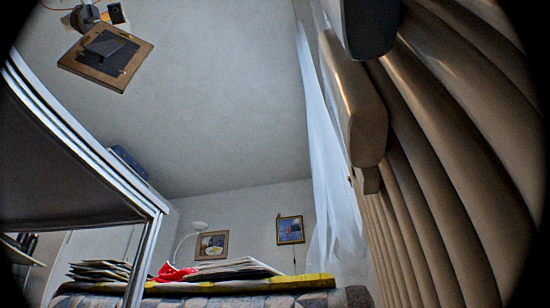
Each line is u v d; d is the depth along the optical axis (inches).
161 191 150.68
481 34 5.01
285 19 74.46
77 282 34.84
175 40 79.14
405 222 9.45
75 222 31.24
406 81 6.92
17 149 20.50
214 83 92.31
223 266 34.18
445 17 6.32
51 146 20.27
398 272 11.38
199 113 103.46
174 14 72.56
